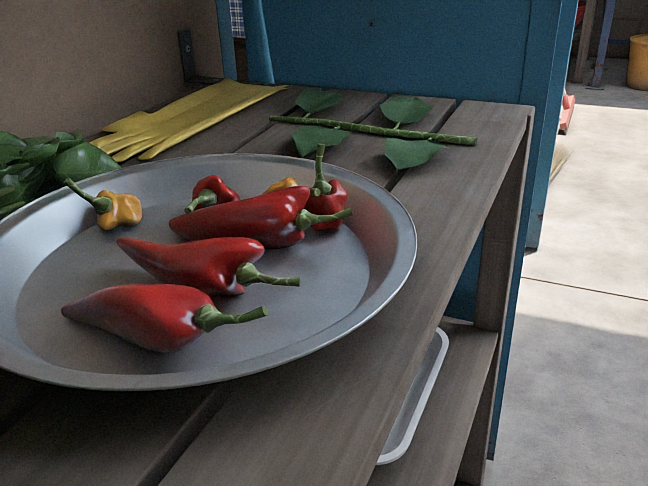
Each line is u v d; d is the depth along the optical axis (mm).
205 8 897
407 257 384
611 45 3866
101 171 552
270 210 423
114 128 695
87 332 371
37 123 660
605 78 3498
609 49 3881
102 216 473
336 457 285
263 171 532
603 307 1612
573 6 1521
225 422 307
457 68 864
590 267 1782
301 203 442
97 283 418
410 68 891
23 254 437
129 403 321
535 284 1717
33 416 315
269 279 374
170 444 297
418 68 886
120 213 480
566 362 1432
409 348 352
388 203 452
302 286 406
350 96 792
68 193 489
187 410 315
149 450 293
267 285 409
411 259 381
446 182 549
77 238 476
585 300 1642
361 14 883
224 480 276
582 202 2148
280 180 526
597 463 1180
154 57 814
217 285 375
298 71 966
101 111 743
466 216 491
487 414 933
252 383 331
